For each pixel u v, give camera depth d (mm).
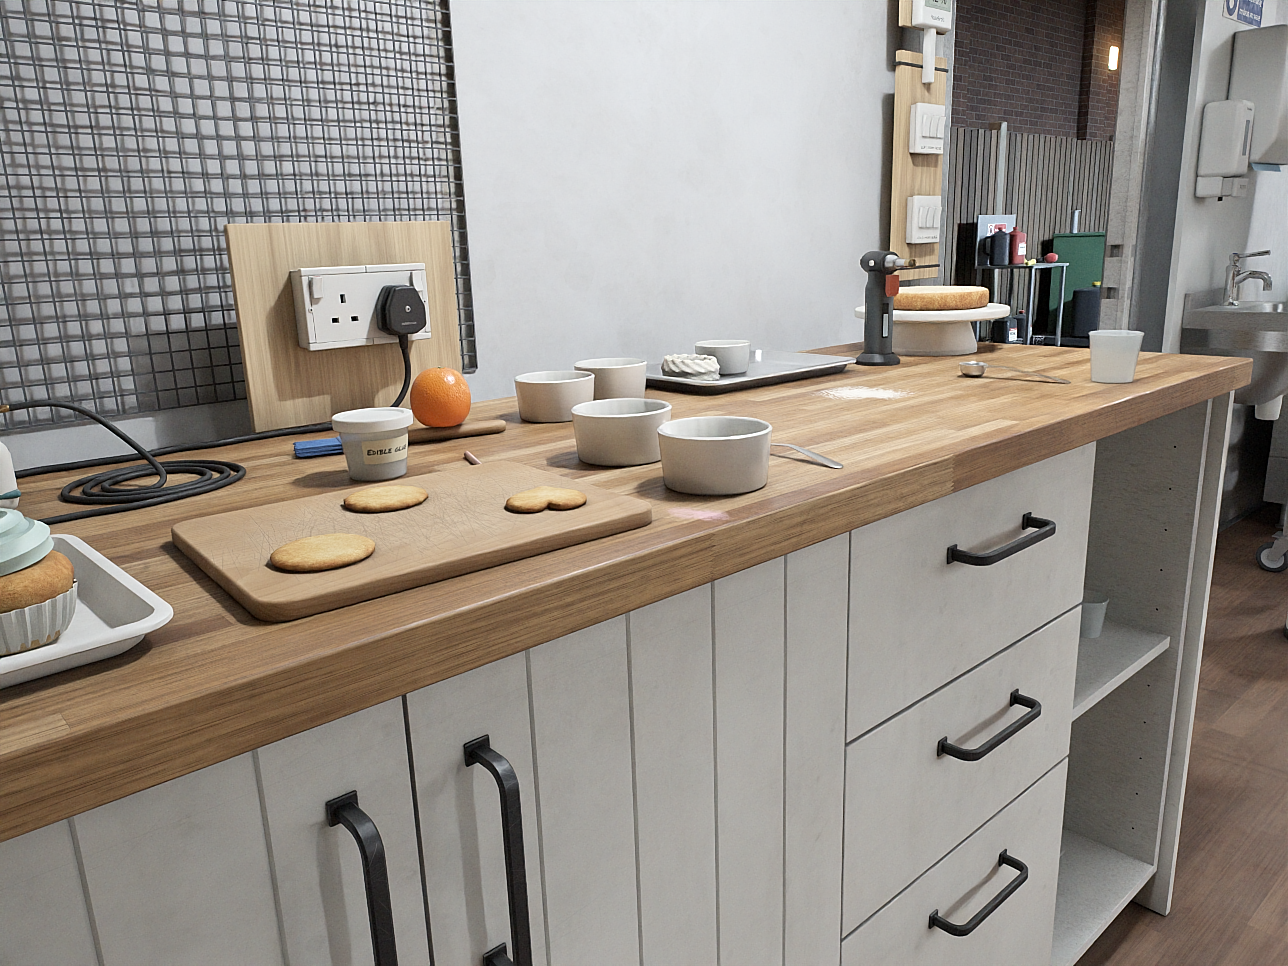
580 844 620
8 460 702
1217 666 2427
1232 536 3422
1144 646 1411
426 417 932
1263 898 1592
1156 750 1495
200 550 586
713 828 712
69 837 412
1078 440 993
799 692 757
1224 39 2494
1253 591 2909
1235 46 2531
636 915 669
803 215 1671
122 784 407
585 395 1035
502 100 1235
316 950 501
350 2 1095
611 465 817
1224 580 3006
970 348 1489
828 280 1743
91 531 678
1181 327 2627
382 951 486
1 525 453
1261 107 2512
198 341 1048
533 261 1310
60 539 602
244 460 895
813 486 733
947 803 962
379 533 608
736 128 1532
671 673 652
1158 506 1422
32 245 928
